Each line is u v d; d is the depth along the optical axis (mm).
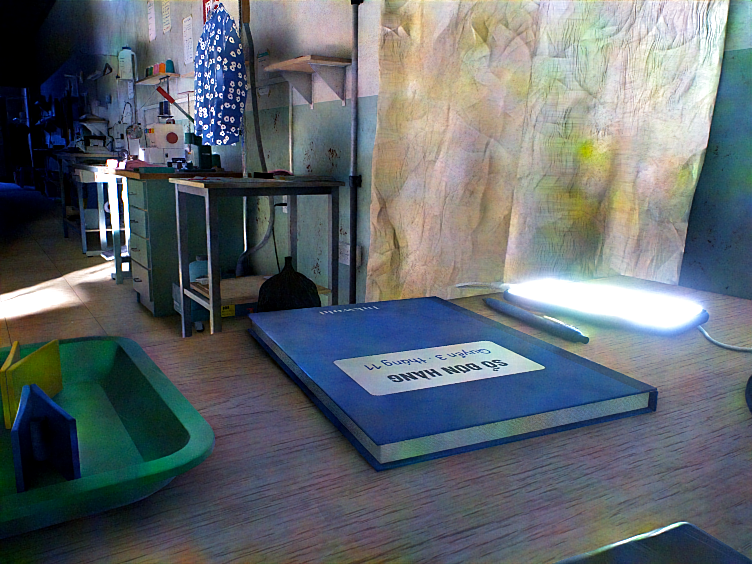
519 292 578
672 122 1159
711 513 246
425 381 345
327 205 2839
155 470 229
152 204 3216
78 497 214
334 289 2683
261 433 310
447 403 315
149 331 3065
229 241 3477
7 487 253
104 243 5177
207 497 252
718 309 580
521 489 262
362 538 227
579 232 1432
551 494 258
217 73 2898
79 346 380
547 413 314
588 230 1425
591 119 1371
